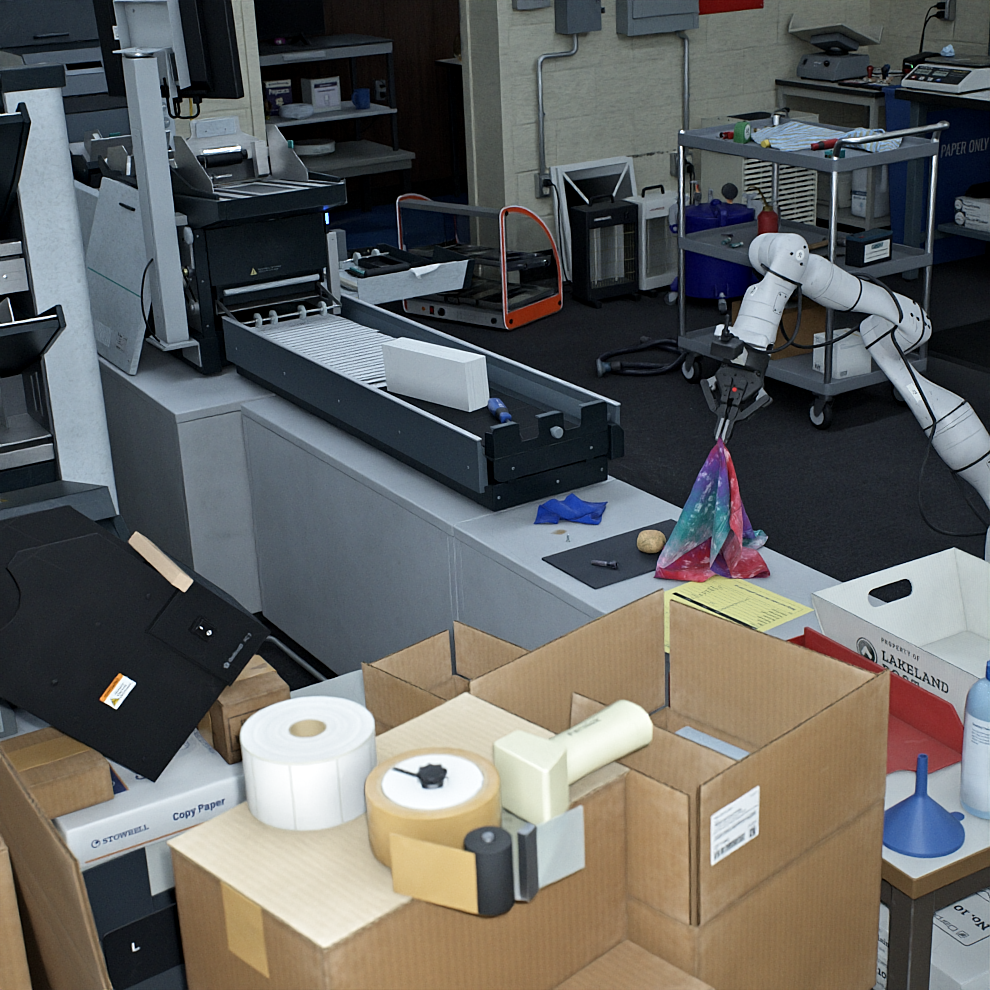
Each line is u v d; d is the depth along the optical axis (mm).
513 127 6994
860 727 1429
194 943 1265
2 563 1812
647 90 7288
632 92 7250
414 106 8960
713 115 7511
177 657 1841
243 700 1883
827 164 4922
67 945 1242
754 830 1343
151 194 3834
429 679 1868
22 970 1423
